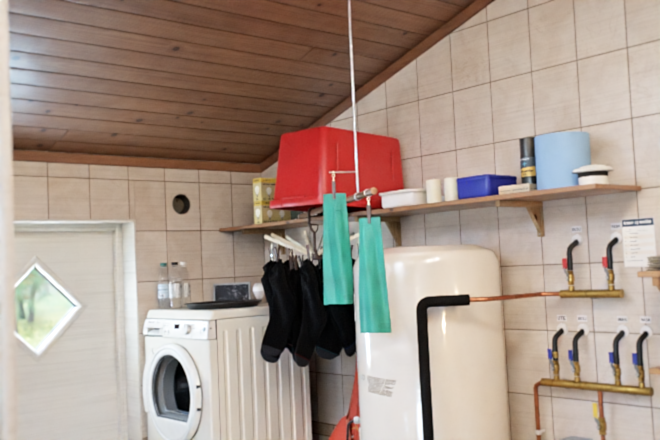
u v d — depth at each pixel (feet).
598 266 10.151
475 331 10.103
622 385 9.670
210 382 12.111
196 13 10.195
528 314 10.925
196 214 14.495
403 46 12.362
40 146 12.613
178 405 13.655
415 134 12.480
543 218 10.741
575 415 10.392
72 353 13.430
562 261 10.163
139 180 13.829
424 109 12.342
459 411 9.948
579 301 10.350
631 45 9.835
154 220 13.950
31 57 10.252
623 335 9.829
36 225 13.065
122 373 13.834
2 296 3.656
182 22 10.311
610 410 10.029
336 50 11.970
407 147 12.606
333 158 11.560
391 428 10.126
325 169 11.453
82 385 13.501
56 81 10.928
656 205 9.591
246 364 12.540
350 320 11.681
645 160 9.694
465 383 9.993
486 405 10.108
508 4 11.187
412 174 12.525
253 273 15.199
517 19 11.074
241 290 14.250
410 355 10.026
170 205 14.170
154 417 13.094
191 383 12.269
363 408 10.605
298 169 11.804
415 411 9.978
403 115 12.673
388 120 12.919
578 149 9.708
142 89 11.685
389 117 12.902
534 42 10.868
